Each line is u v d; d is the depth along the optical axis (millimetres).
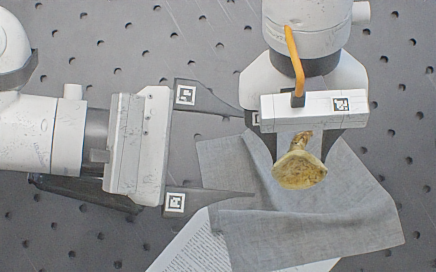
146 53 1029
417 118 1025
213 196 675
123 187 591
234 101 1014
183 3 1020
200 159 1009
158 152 653
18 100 622
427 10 1020
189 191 668
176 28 1018
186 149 1010
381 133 1012
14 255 1004
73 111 628
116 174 588
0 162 620
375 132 1012
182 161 1010
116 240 1005
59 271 1003
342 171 1008
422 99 1014
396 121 1012
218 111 675
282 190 1006
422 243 1005
